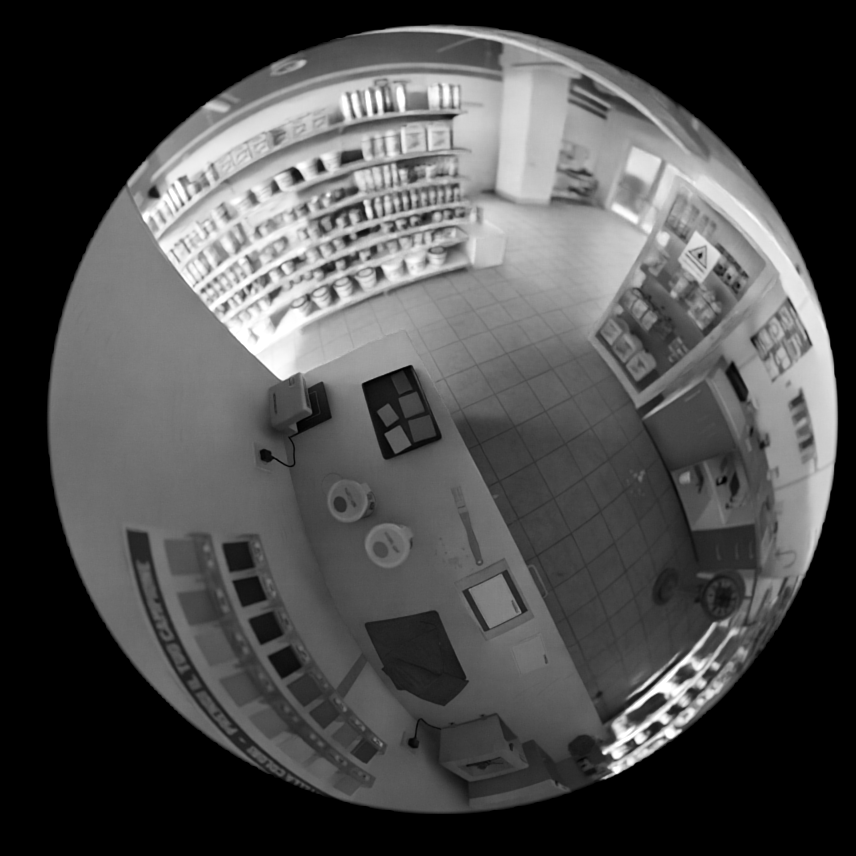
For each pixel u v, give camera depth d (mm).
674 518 1343
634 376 1676
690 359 1018
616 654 942
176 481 256
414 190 1402
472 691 436
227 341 570
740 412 753
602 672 884
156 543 147
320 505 697
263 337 1929
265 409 729
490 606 564
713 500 1186
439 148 1067
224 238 940
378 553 530
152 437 218
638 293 1294
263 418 697
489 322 2102
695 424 1062
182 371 341
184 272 898
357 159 1121
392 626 547
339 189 1215
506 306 2184
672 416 1266
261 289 1550
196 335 406
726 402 785
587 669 934
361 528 670
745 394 764
